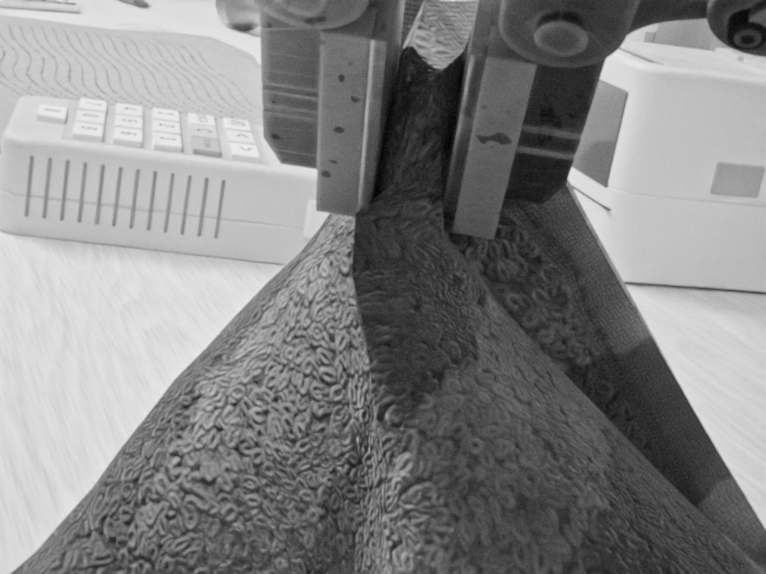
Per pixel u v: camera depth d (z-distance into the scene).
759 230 0.787
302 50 0.149
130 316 0.595
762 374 0.665
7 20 1.242
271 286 0.186
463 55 0.174
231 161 0.687
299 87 0.155
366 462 0.170
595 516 0.153
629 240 0.765
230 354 0.183
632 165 0.753
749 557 0.189
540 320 0.186
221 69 1.193
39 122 0.696
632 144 0.751
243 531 0.178
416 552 0.149
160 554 0.180
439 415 0.152
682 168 0.760
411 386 0.153
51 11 1.371
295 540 0.176
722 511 0.188
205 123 0.745
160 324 0.592
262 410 0.177
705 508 0.188
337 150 0.157
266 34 0.147
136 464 0.183
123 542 0.181
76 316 0.584
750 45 0.127
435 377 0.154
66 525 0.188
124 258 0.669
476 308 0.166
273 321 0.181
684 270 0.782
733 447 0.569
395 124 0.166
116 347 0.558
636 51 0.791
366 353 0.169
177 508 0.179
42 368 0.526
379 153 0.165
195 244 0.690
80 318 0.583
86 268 0.646
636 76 0.744
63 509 0.426
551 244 0.183
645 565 0.151
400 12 0.160
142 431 0.186
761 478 0.543
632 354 0.185
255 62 1.256
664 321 0.721
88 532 0.184
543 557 0.148
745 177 0.772
